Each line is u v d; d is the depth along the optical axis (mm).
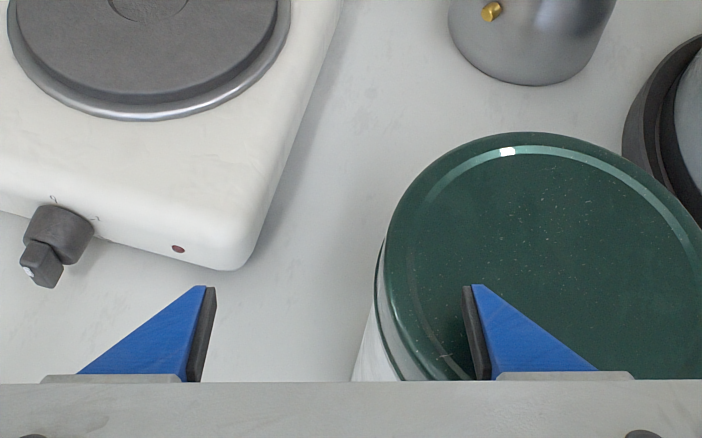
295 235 327
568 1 335
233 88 297
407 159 352
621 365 163
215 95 295
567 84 384
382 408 101
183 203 274
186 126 291
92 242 317
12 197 285
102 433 97
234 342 300
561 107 376
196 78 290
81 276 309
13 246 313
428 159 353
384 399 102
